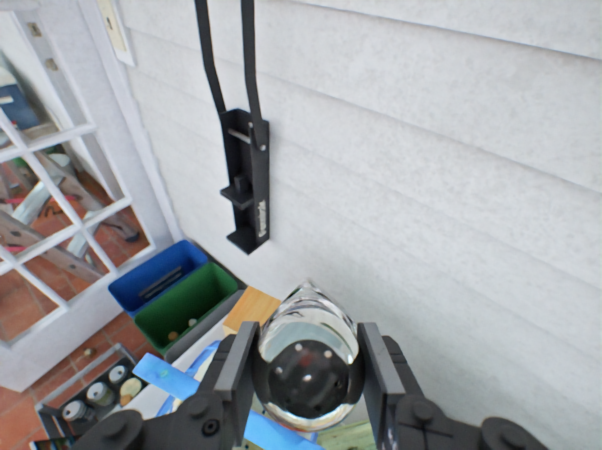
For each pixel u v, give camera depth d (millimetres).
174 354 891
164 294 996
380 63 322
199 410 64
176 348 884
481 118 284
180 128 743
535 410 448
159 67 637
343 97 371
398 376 77
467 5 243
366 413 416
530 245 317
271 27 391
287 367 85
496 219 328
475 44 260
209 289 1209
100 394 992
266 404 85
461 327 456
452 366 536
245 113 509
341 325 90
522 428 60
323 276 670
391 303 550
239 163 605
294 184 541
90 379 1129
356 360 86
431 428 60
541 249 312
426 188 366
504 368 450
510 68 252
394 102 332
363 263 534
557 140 253
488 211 330
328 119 413
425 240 414
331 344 85
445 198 356
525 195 298
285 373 84
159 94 712
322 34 349
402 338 591
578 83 228
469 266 388
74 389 1097
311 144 456
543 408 437
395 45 303
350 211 482
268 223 680
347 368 84
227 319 422
